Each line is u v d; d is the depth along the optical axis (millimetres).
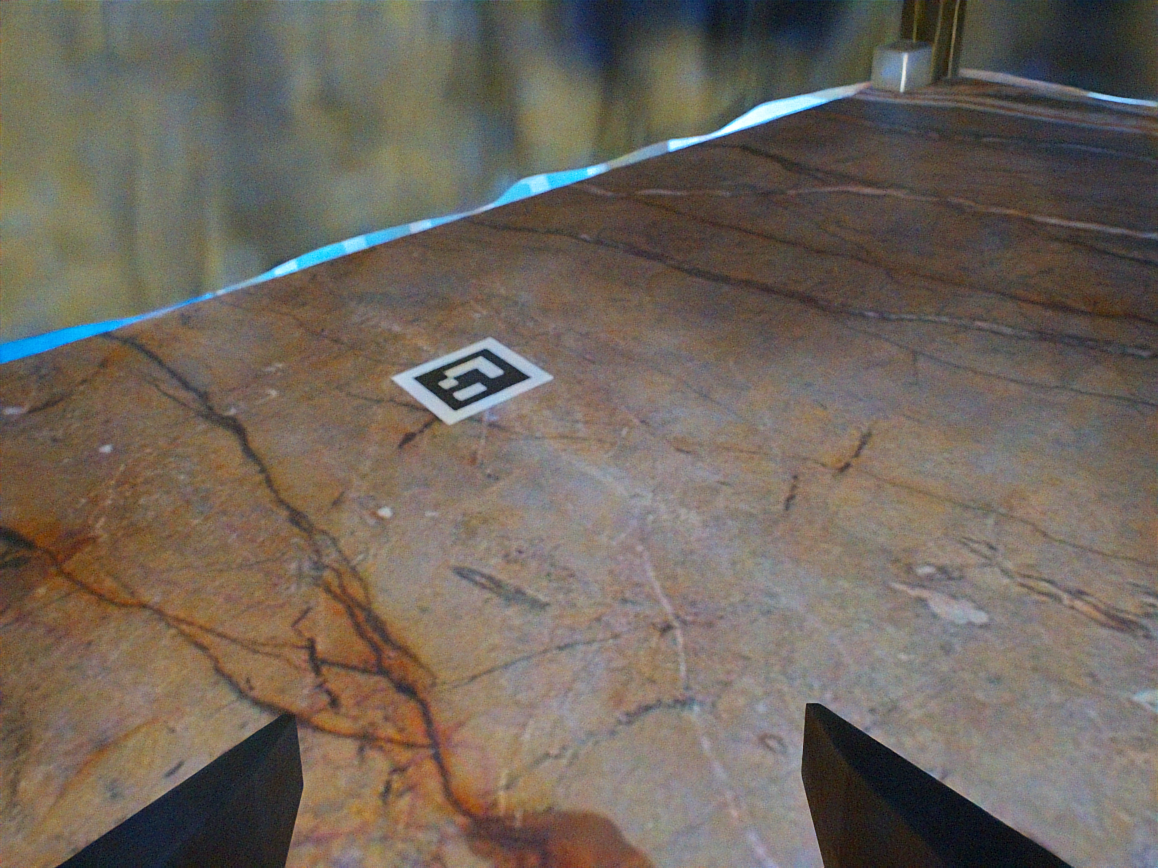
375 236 1469
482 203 670
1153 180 595
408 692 292
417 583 335
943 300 482
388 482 391
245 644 317
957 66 852
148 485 407
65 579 357
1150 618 288
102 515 391
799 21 809
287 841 102
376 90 605
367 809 258
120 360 516
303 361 493
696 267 548
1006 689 271
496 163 674
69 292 550
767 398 418
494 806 255
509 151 695
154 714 294
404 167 637
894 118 763
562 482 379
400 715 285
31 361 527
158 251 556
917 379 419
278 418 445
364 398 453
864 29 839
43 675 314
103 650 321
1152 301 460
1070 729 257
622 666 293
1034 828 234
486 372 463
